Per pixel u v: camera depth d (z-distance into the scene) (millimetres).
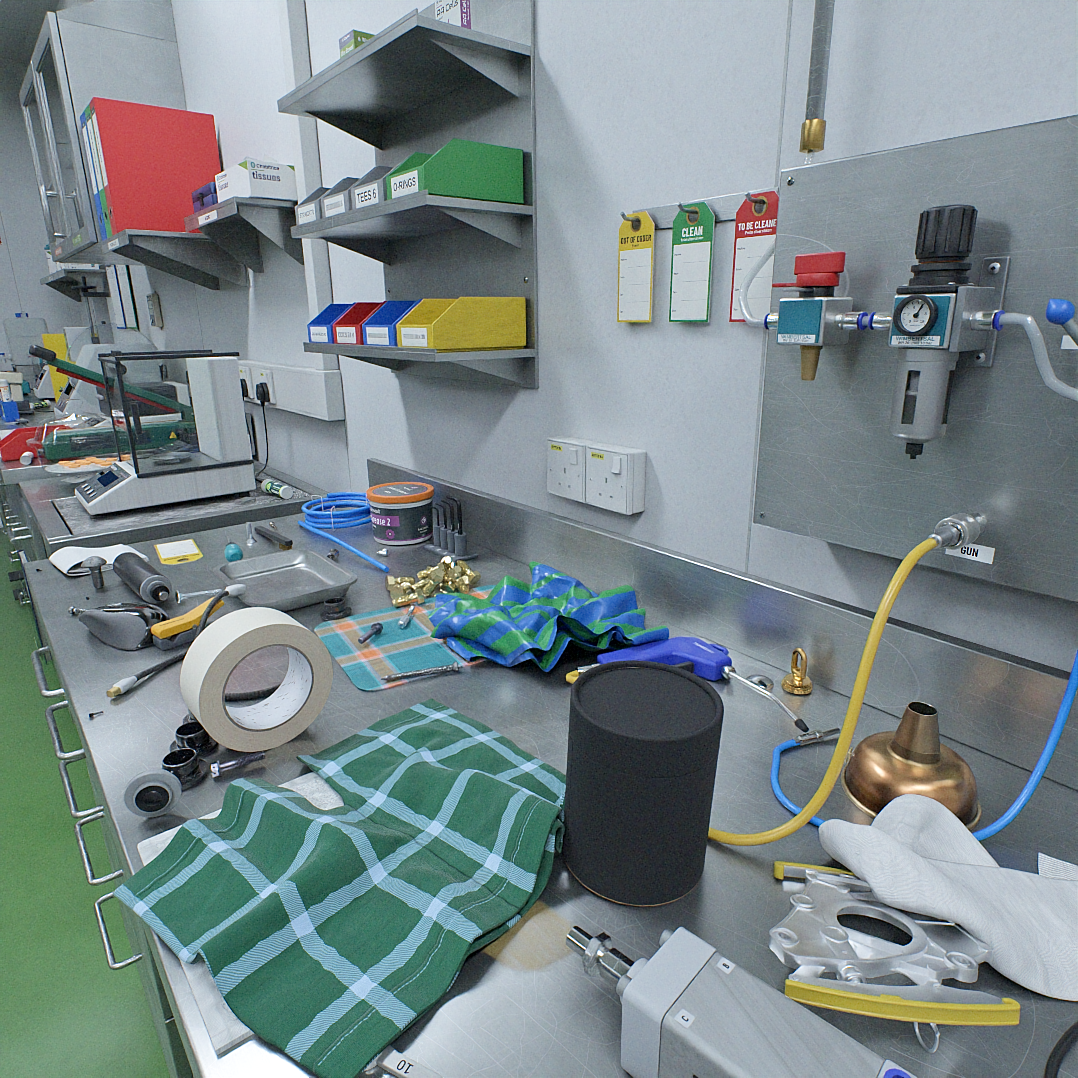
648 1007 336
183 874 476
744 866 492
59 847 1764
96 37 1980
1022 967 398
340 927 437
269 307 1942
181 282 2572
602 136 912
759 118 743
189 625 842
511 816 497
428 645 826
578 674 735
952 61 600
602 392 1004
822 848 508
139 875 482
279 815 506
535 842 475
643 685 488
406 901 452
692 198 826
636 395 954
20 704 2428
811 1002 357
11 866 1704
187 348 2686
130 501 1511
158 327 2979
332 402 1665
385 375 1498
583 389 1033
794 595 733
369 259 1453
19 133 4212
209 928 437
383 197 1019
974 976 375
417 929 433
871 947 398
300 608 942
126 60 2033
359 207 1078
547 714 684
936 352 516
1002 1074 356
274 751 630
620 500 968
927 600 705
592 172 937
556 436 1101
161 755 626
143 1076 1226
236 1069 363
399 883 465
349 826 493
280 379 1855
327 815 509
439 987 401
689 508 921
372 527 1225
